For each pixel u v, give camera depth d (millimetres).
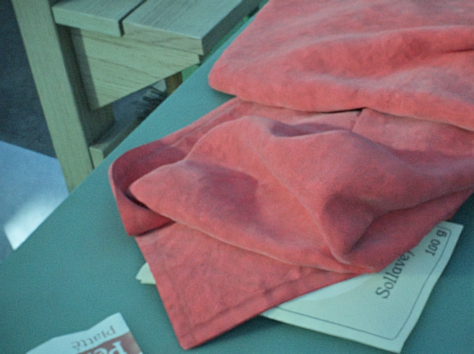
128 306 568
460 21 709
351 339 527
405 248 546
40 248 611
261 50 715
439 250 568
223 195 589
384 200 545
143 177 603
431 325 537
